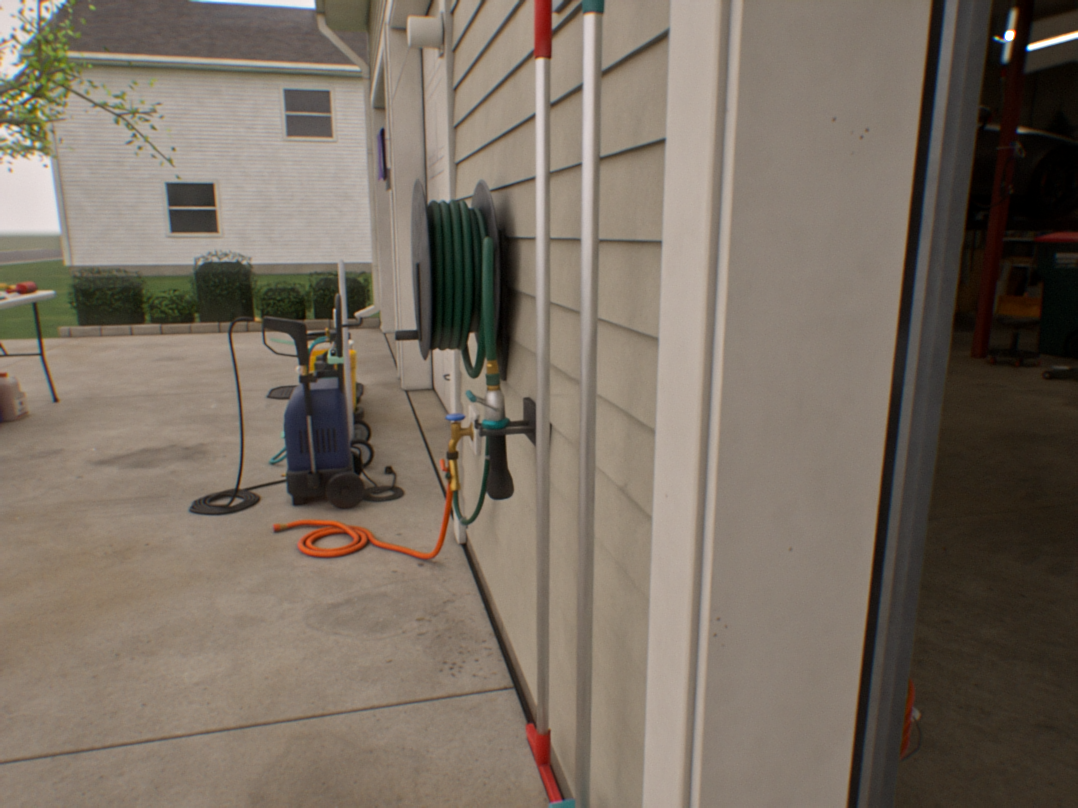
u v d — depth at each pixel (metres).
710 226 0.720
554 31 1.274
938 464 3.706
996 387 5.536
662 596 0.879
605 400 1.131
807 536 0.803
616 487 1.103
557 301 1.329
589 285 0.951
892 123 0.722
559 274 1.322
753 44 0.672
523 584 1.753
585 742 1.099
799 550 0.804
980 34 0.783
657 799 0.931
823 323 0.751
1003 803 1.509
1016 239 10.331
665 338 0.829
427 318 1.640
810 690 0.849
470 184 2.185
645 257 0.945
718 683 0.816
